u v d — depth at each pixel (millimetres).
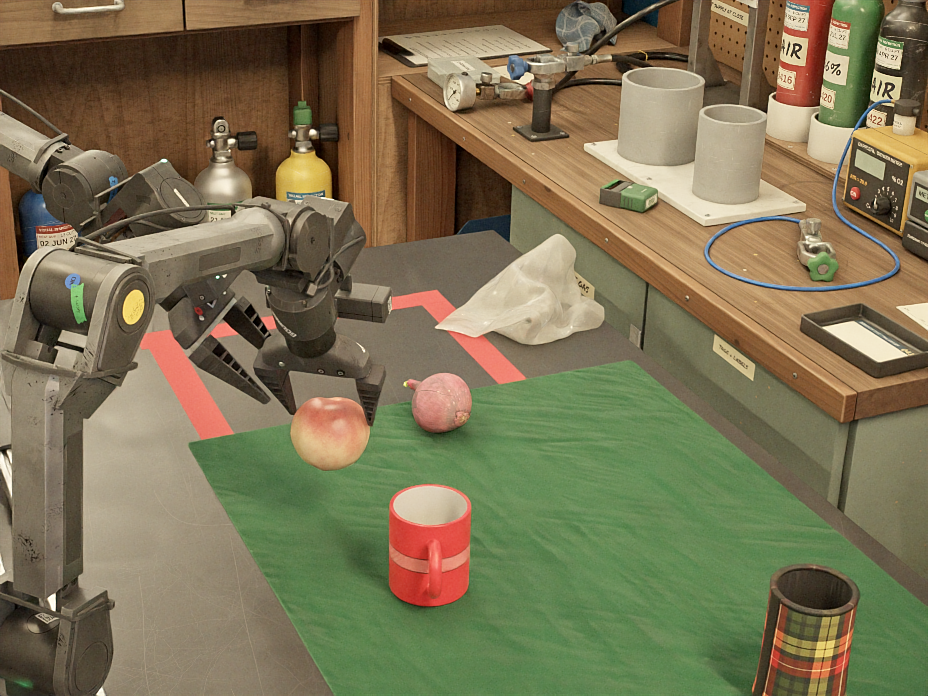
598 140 2637
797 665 1370
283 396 1612
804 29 2548
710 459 1822
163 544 1633
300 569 1596
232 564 1603
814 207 2372
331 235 1451
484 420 1894
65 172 1536
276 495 1725
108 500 1709
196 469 1773
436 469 1785
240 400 1926
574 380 1997
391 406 1920
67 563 1181
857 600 1362
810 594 1420
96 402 1160
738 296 2062
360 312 1546
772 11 2916
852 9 2427
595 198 2383
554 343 2096
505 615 1534
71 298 1142
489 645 1490
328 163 3253
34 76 3066
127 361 1164
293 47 3222
